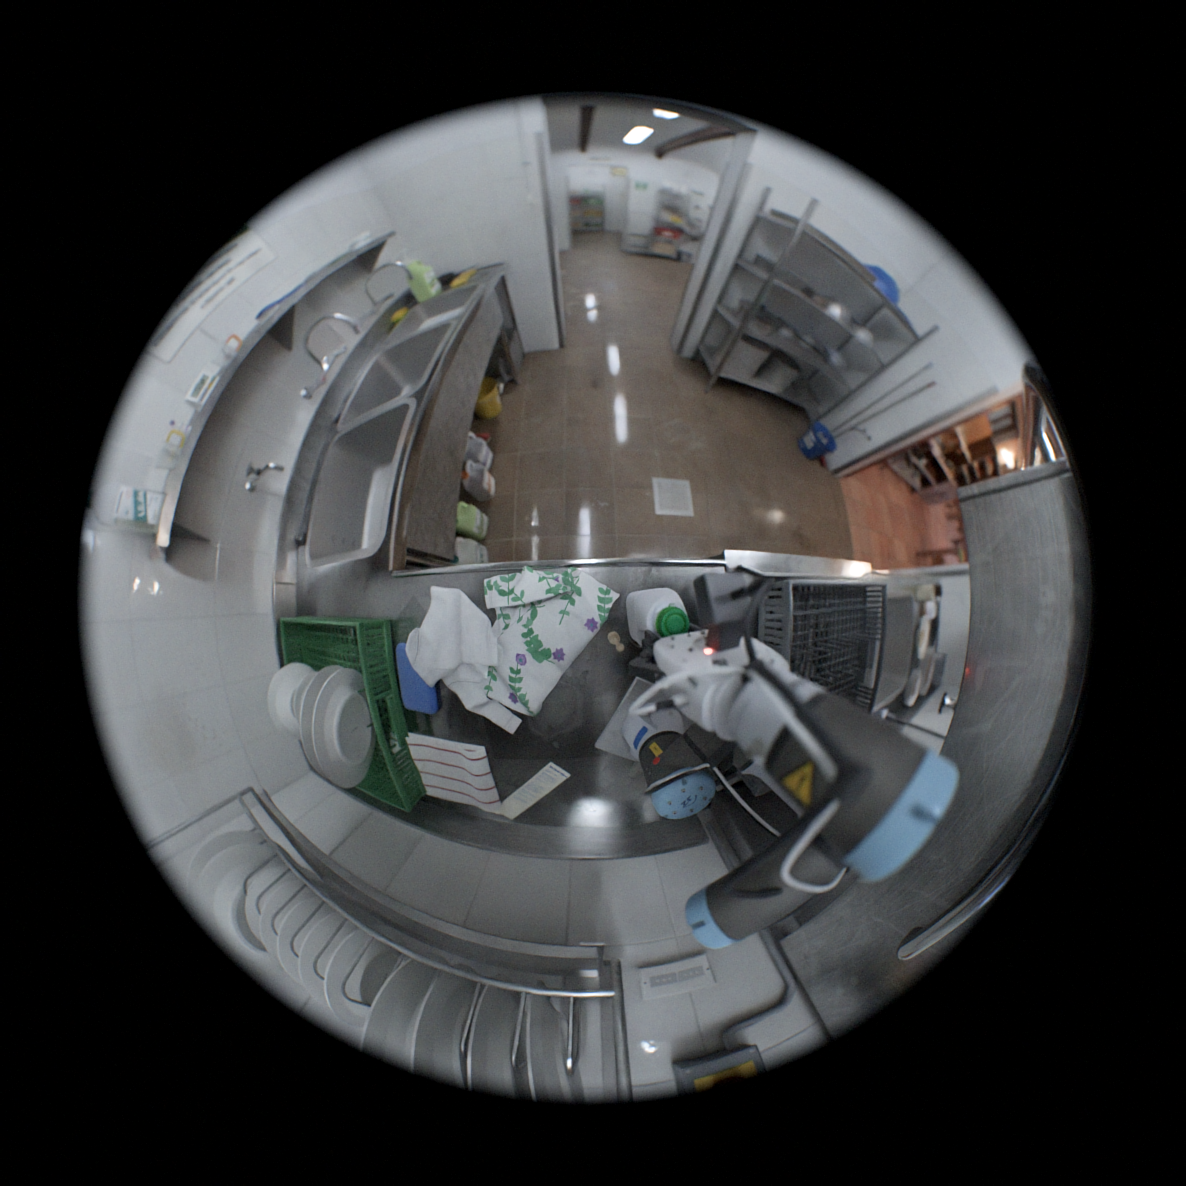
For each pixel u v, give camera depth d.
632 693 0.436
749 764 0.218
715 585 0.172
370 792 0.350
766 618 0.427
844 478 1.349
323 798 0.283
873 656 0.449
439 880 0.223
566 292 1.350
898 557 1.349
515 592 0.429
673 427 1.349
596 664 0.449
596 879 0.294
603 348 1.352
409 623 0.449
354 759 0.279
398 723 0.418
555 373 1.349
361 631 0.353
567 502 1.349
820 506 1.349
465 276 0.431
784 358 0.869
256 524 0.260
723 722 0.143
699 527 1.349
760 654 0.140
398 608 0.449
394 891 0.142
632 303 1.351
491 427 1.349
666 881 0.267
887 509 1.350
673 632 0.281
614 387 1.349
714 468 1.349
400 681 0.430
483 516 1.270
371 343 0.418
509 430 1.349
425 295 0.416
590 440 1.349
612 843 0.389
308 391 0.267
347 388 0.442
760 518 1.349
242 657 0.211
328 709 0.249
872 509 1.349
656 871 0.301
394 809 0.377
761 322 0.594
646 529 1.349
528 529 1.349
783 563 0.449
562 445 1.349
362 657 0.348
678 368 1.349
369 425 0.473
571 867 0.331
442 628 0.427
